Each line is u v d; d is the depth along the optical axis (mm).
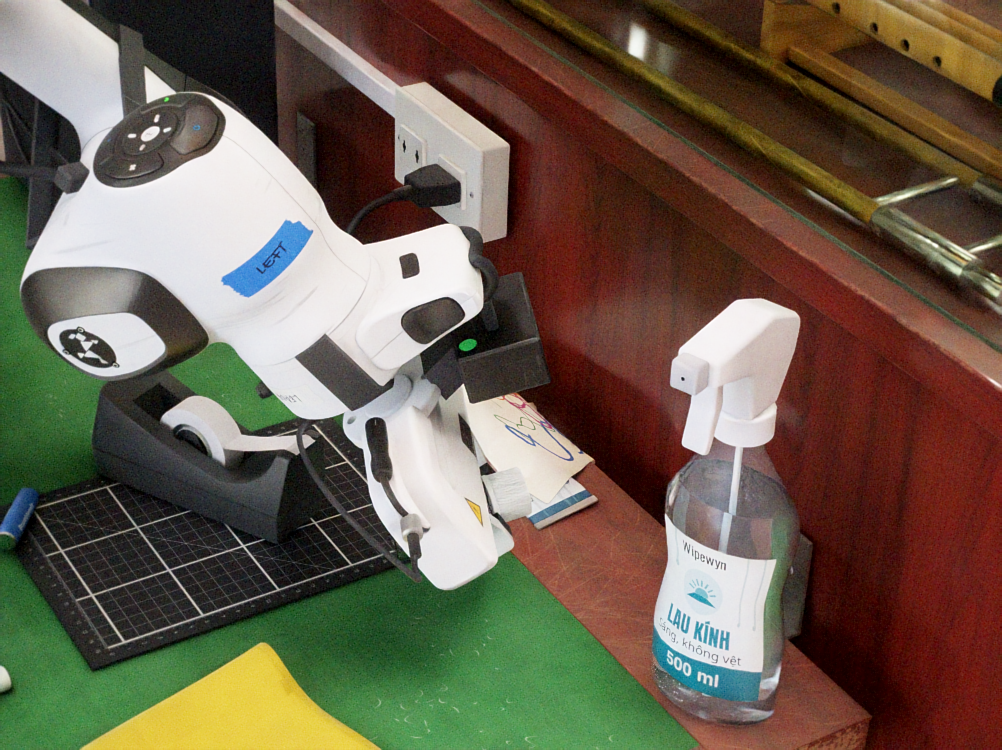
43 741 1111
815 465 1204
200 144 982
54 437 1359
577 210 1365
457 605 1222
